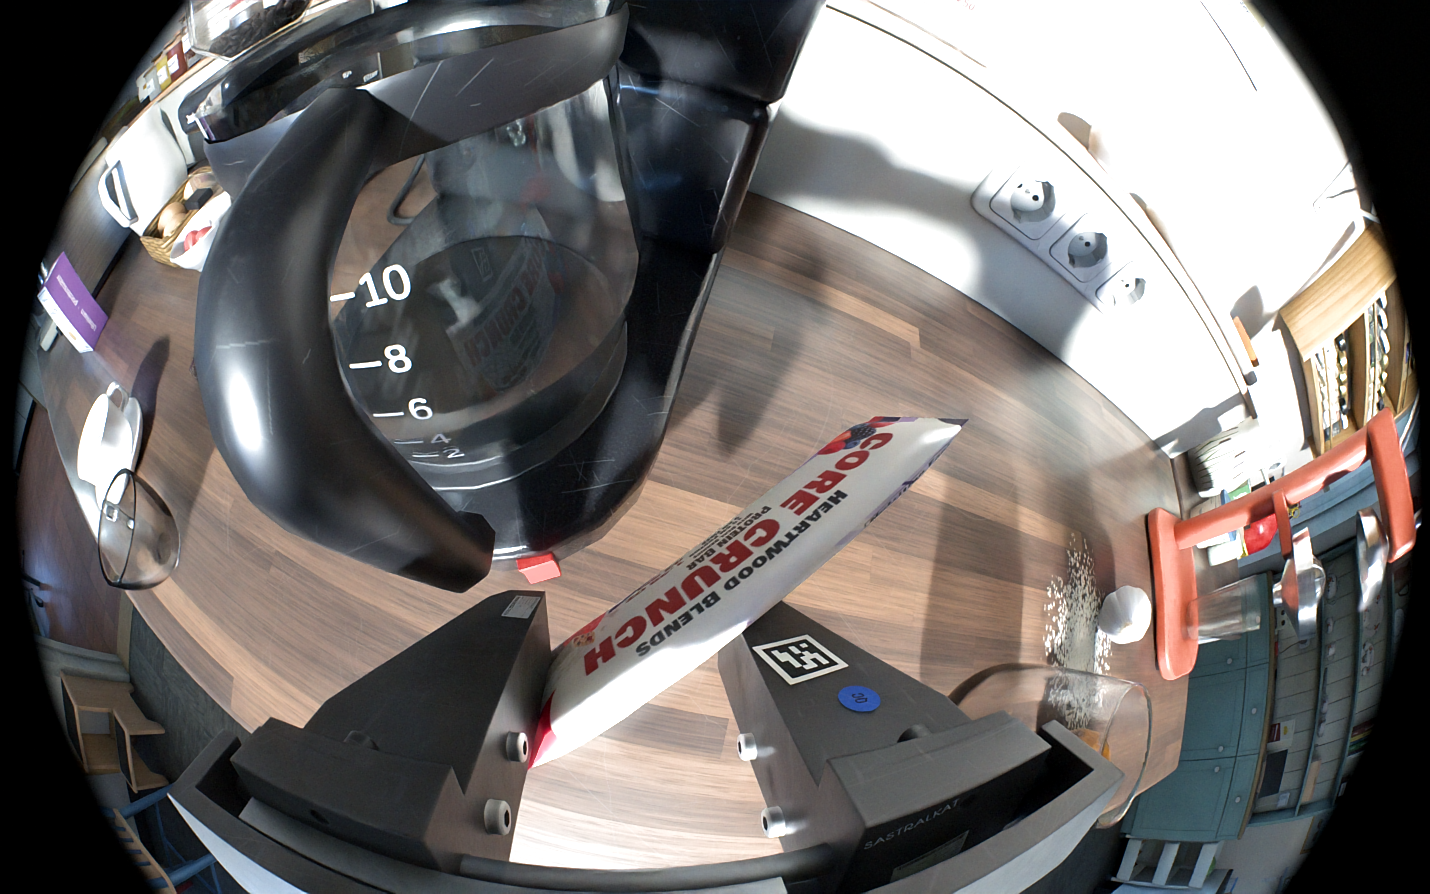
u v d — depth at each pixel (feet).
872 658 0.279
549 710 0.288
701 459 0.693
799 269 0.924
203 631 0.328
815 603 0.656
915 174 0.824
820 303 0.898
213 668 0.316
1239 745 1.963
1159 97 0.455
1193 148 0.505
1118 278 0.785
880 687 0.243
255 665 0.362
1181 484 1.331
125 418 0.278
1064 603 0.806
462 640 0.257
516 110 0.166
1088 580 0.859
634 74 0.396
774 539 0.341
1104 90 0.577
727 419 0.731
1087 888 2.923
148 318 0.384
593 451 0.515
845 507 0.333
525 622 0.298
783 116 0.779
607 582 0.589
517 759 0.201
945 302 1.053
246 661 0.356
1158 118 0.522
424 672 0.212
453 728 0.172
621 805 0.476
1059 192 0.675
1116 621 0.737
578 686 0.296
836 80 0.664
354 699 0.166
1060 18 0.451
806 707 0.225
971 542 0.782
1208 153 0.468
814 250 0.968
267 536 0.442
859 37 0.554
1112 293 0.882
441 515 0.196
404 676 0.202
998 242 0.905
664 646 0.298
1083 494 0.965
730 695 0.340
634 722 0.527
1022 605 0.766
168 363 0.409
